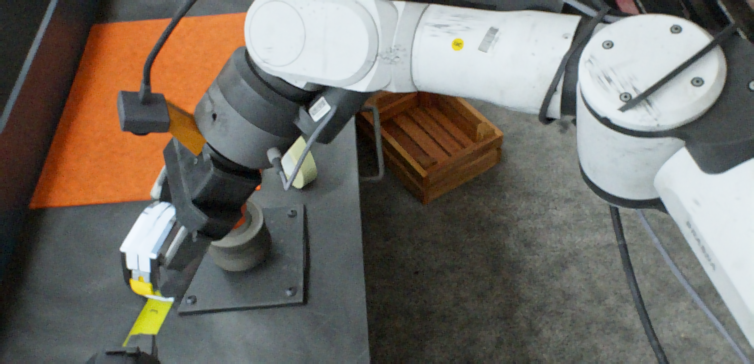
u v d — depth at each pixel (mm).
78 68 1278
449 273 1983
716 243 371
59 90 1197
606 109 381
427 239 2067
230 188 582
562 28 442
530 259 2002
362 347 873
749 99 369
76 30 1290
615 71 386
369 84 480
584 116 414
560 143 2303
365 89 481
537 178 2206
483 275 1973
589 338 1827
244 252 897
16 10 1376
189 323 908
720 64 373
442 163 2079
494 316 1884
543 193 2163
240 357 872
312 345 878
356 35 467
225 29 1330
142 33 1334
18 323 921
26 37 1407
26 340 904
